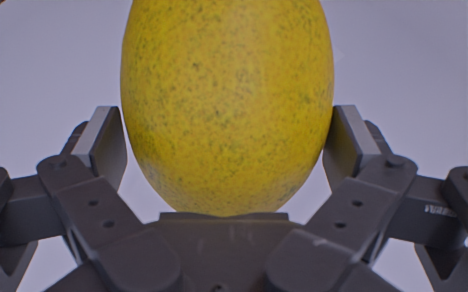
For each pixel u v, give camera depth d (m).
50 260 0.343
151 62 0.112
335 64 0.363
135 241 0.071
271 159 0.119
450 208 0.099
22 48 0.398
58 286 0.075
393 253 0.319
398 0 0.373
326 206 0.081
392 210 0.089
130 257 0.068
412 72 0.354
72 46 0.393
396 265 0.316
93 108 0.375
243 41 0.104
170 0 0.107
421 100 0.347
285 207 0.336
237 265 0.078
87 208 0.082
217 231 0.086
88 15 0.400
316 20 0.113
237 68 0.106
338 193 0.085
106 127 0.122
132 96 0.123
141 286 0.063
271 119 0.112
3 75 0.393
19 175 0.365
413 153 0.337
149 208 0.346
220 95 0.108
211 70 0.107
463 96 0.345
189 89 0.110
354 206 0.081
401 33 0.364
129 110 0.127
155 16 0.110
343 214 0.079
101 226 0.078
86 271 0.078
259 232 0.085
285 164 0.122
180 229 0.087
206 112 0.111
